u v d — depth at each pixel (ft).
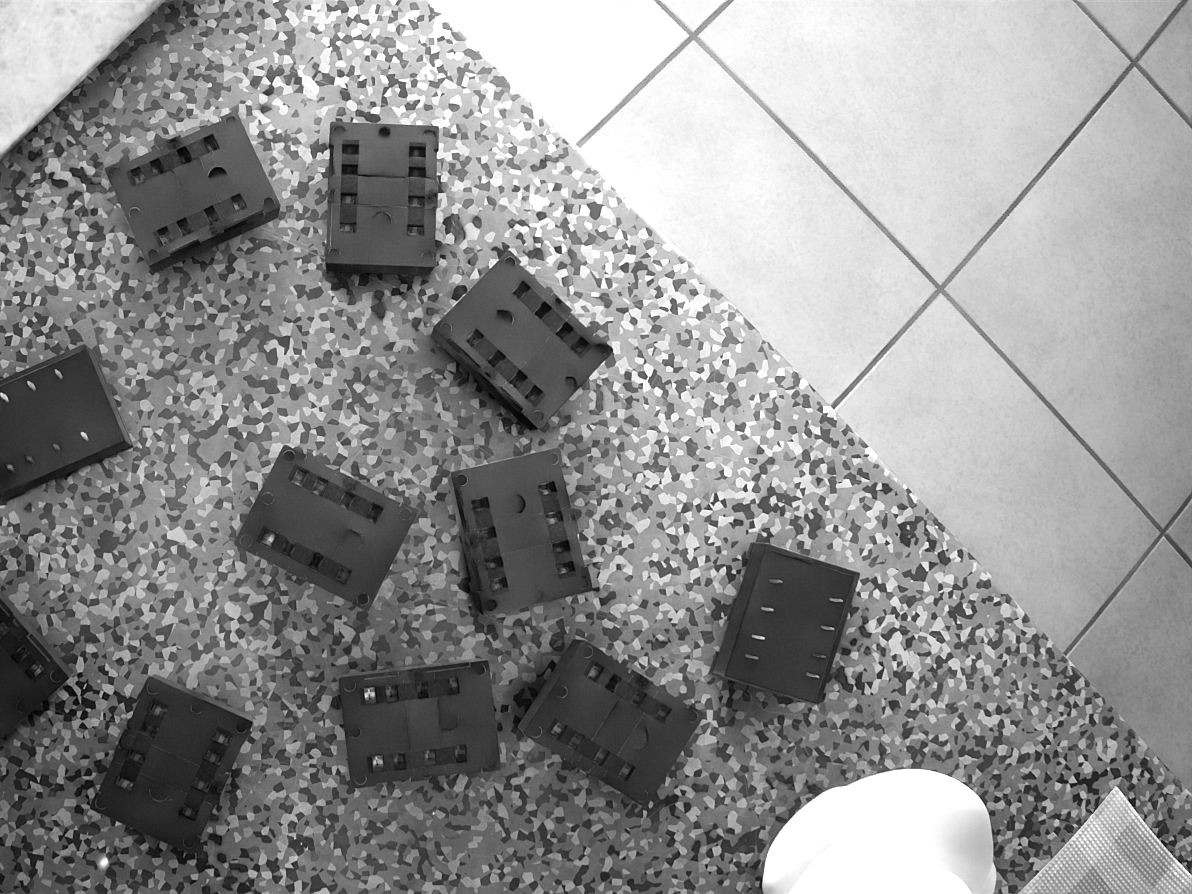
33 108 1.579
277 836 1.483
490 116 1.658
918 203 4.730
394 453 1.575
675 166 4.723
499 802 1.500
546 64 4.778
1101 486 4.550
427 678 1.446
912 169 4.754
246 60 1.661
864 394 4.588
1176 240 4.741
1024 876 1.495
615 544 1.563
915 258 4.692
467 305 1.528
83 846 1.472
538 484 1.491
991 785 1.517
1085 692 1.542
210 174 1.551
